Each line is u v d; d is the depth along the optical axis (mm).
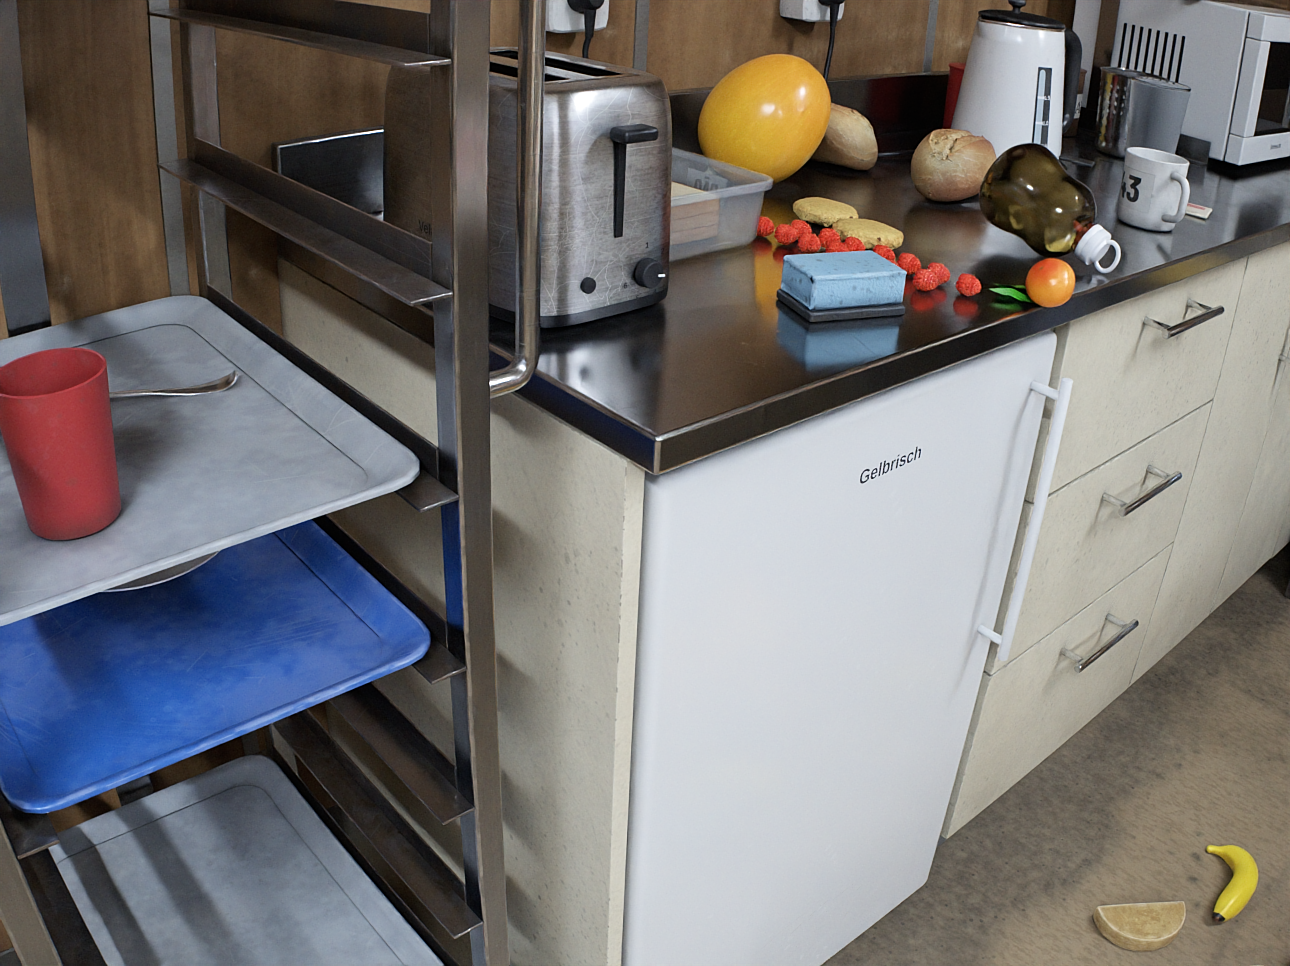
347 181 1165
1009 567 1324
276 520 641
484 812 840
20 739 664
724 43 1462
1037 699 1542
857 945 1491
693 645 929
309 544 875
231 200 804
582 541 870
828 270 967
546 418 859
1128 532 1534
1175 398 1469
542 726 1006
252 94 1075
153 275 1081
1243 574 2105
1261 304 1589
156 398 808
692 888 1093
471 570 737
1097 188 1517
